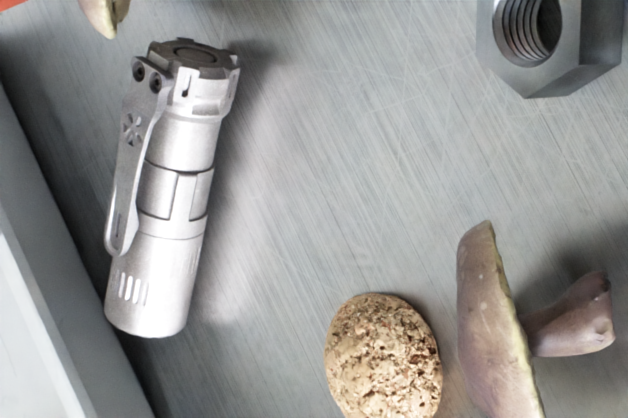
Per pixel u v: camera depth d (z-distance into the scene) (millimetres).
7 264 456
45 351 451
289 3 401
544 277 363
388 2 377
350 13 387
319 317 418
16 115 498
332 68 395
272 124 415
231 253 438
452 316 385
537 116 354
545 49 345
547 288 363
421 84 376
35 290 454
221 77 406
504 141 362
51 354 449
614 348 354
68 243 481
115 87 459
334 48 393
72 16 467
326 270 413
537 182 358
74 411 447
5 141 482
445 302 386
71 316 467
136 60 403
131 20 447
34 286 455
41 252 470
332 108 398
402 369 384
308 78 402
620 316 350
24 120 496
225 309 445
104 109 465
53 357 449
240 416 451
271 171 419
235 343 445
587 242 352
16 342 521
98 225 479
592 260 352
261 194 424
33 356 516
